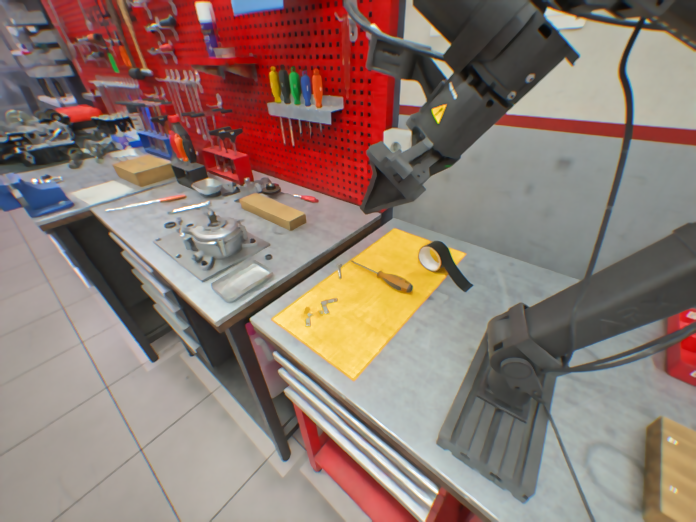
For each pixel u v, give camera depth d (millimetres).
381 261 808
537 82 225
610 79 535
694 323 269
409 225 961
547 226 716
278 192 1124
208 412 1381
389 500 957
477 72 238
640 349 298
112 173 1418
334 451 1076
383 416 476
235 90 1193
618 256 653
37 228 2911
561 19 537
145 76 1599
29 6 2461
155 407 1410
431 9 214
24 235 2807
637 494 387
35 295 2102
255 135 1309
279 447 1114
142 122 1601
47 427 1358
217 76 1227
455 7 204
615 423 456
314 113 901
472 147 741
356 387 517
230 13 1011
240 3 759
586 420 461
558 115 604
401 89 787
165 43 1363
